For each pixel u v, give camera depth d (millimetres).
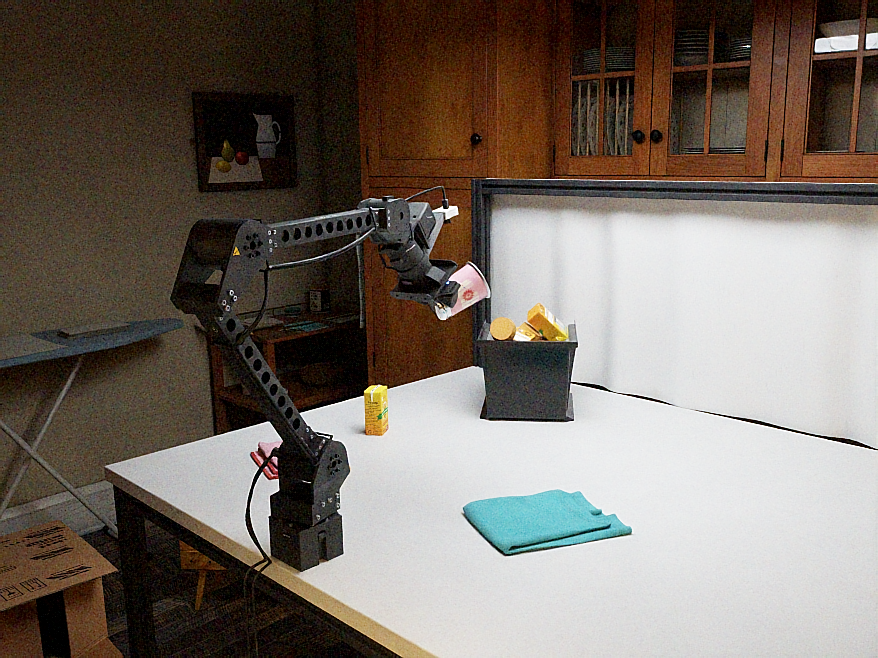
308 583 1271
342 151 4043
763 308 1935
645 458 1758
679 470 1689
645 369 2182
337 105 4014
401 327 3042
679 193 1969
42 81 3170
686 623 1145
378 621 1162
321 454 1306
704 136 2437
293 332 3611
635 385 2209
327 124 4087
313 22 4015
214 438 1926
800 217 1839
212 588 3047
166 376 3704
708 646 1091
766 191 1832
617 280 2185
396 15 2811
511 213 2411
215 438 1926
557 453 1795
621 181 2075
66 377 3385
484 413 2050
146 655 1849
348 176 4042
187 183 3654
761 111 2311
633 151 2600
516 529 1416
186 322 3740
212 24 3640
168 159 3576
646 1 2491
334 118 4044
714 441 1853
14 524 3297
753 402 1990
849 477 1640
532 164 2752
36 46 3139
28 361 2835
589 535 1394
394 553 1359
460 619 1164
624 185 2070
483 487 1620
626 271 2165
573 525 1419
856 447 1802
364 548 1378
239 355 1144
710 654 1074
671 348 2106
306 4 3973
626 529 1409
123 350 3544
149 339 3622
